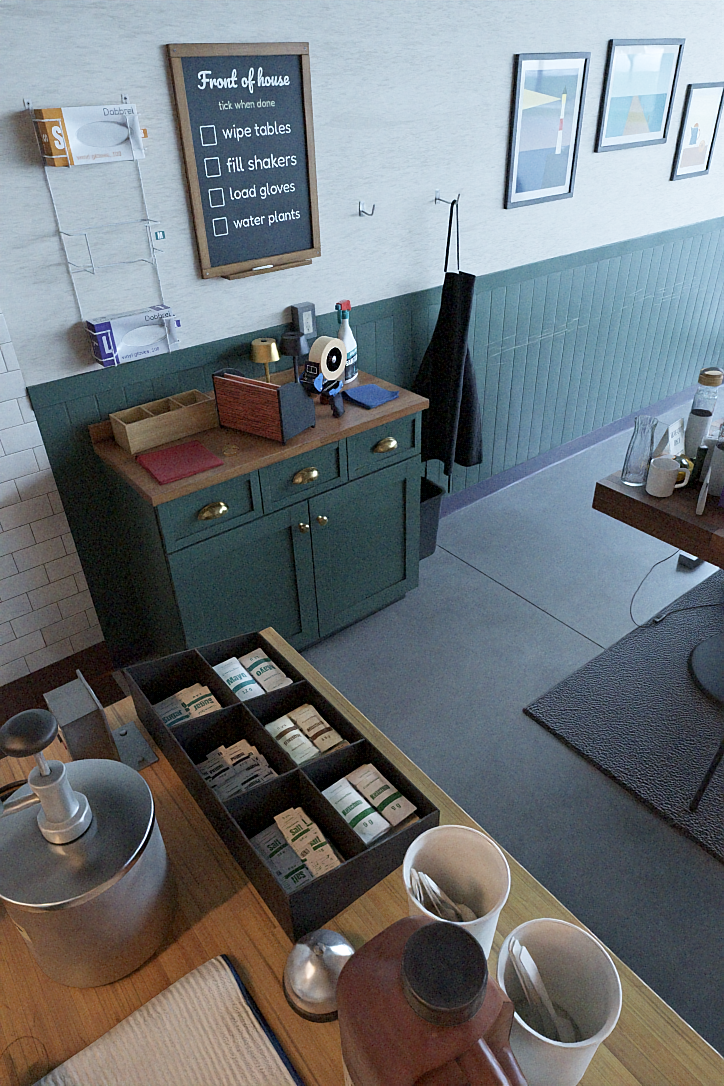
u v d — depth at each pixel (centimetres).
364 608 272.3
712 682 245.1
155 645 261.3
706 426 222.5
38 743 60.0
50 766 65.3
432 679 255.6
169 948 75.5
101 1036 67.5
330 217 239.1
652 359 407.2
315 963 69.0
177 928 77.3
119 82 184.0
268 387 212.6
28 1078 66.1
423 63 235.8
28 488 214.9
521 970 60.8
